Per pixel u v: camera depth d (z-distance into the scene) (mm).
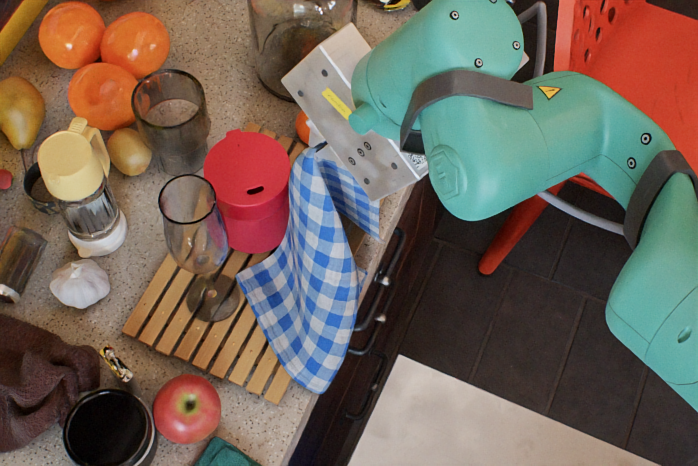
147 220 1159
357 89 755
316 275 995
